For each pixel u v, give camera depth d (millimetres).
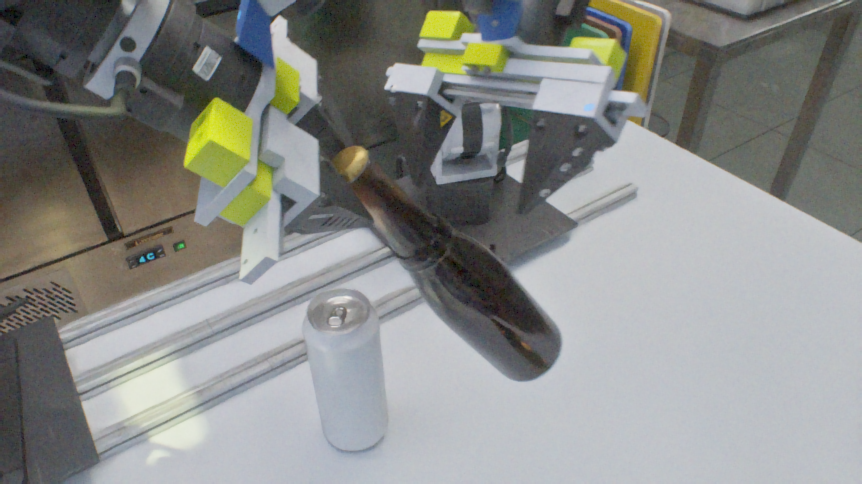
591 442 636
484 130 749
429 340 743
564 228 852
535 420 657
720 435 639
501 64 415
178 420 660
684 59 3208
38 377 679
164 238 1801
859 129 2662
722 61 1276
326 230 359
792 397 671
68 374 681
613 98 378
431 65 472
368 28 1793
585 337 741
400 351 731
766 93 2919
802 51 3257
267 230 287
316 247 874
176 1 296
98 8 271
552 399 677
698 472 609
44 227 1571
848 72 3067
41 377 679
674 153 1035
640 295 791
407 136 473
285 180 304
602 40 410
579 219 896
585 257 847
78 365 725
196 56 298
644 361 713
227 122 285
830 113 2769
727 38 1274
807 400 668
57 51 275
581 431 646
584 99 378
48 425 633
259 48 314
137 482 613
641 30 1295
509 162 1012
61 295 1713
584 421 655
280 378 705
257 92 313
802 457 618
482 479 609
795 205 2275
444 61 465
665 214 914
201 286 808
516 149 1016
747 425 647
